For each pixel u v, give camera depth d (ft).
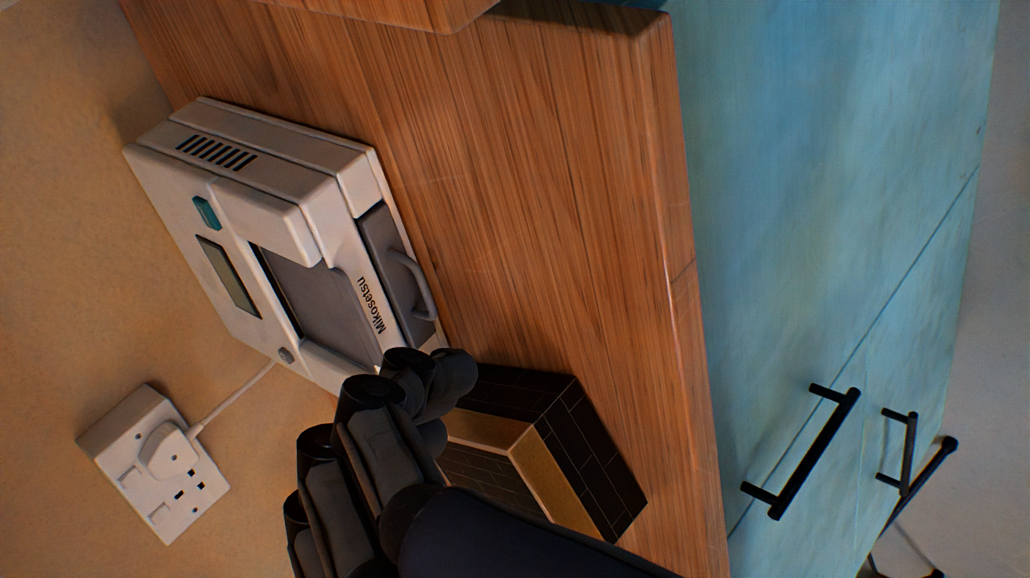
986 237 3.990
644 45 1.311
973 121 3.216
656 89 1.372
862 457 3.451
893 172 2.665
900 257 3.002
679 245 1.587
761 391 2.377
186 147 2.173
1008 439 4.654
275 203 1.879
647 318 1.722
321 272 2.019
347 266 2.011
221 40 2.159
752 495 2.458
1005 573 5.335
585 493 2.078
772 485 2.695
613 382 1.962
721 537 2.230
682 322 1.692
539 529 0.471
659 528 2.275
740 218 1.947
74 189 2.507
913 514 5.573
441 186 1.915
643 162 1.451
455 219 1.965
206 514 3.230
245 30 2.049
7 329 2.479
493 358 2.286
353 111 1.960
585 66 1.400
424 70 1.689
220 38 2.156
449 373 0.678
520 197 1.745
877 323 3.033
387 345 2.192
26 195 2.410
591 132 1.488
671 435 1.943
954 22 2.697
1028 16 3.263
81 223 2.553
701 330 1.768
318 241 1.932
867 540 4.007
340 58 1.858
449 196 1.920
